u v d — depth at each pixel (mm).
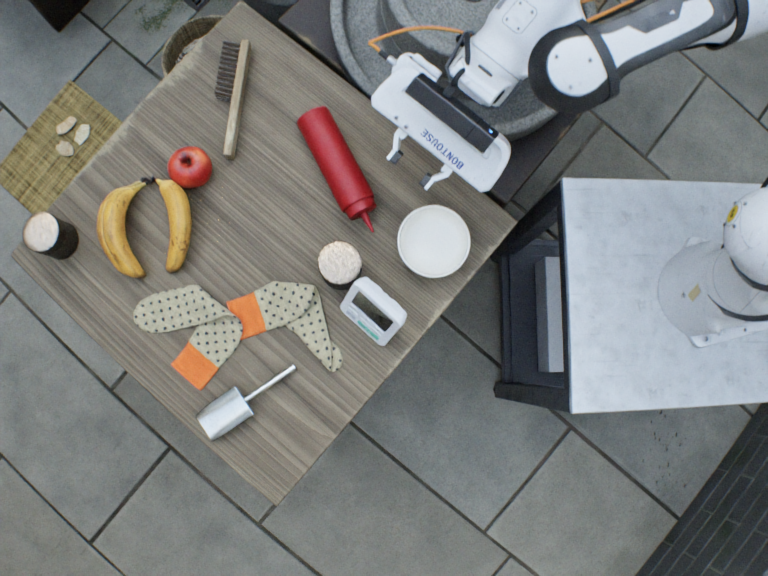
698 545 1542
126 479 1698
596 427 1747
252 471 1011
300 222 1056
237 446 1015
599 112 1847
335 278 965
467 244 1028
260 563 1684
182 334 1032
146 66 1832
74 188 1053
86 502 1687
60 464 1697
